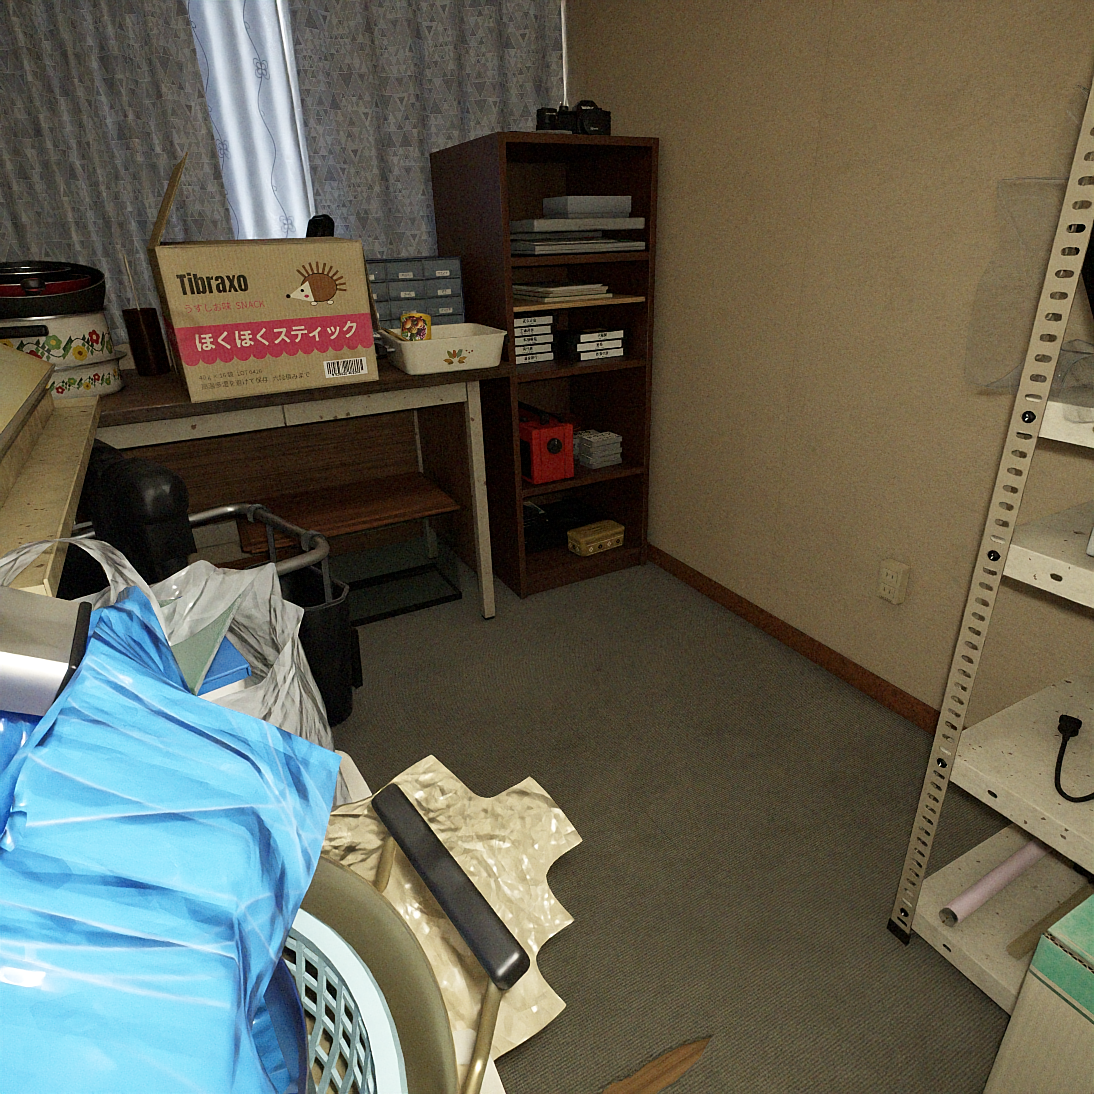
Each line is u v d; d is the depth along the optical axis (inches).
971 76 45.84
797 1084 35.46
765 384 67.68
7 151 62.60
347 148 76.91
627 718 62.54
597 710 63.71
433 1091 16.55
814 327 61.16
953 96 47.08
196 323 53.82
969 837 49.36
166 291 52.16
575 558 87.01
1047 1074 26.45
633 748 58.88
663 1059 36.91
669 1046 37.29
